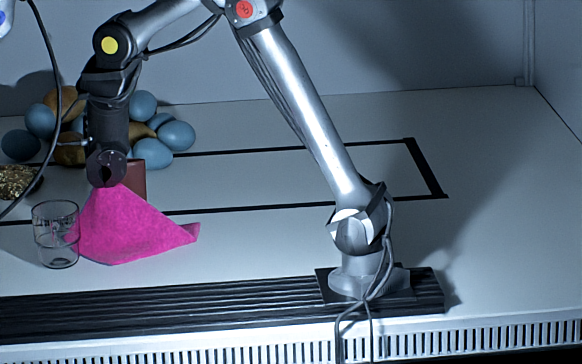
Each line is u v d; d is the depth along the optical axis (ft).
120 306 7.929
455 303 8.073
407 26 11.234
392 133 10.534
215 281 8.425
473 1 11.220
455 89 11.381
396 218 9.157
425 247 8.753
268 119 10.884
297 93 7.756
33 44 11.004
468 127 10.600
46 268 8.650
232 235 9.002
